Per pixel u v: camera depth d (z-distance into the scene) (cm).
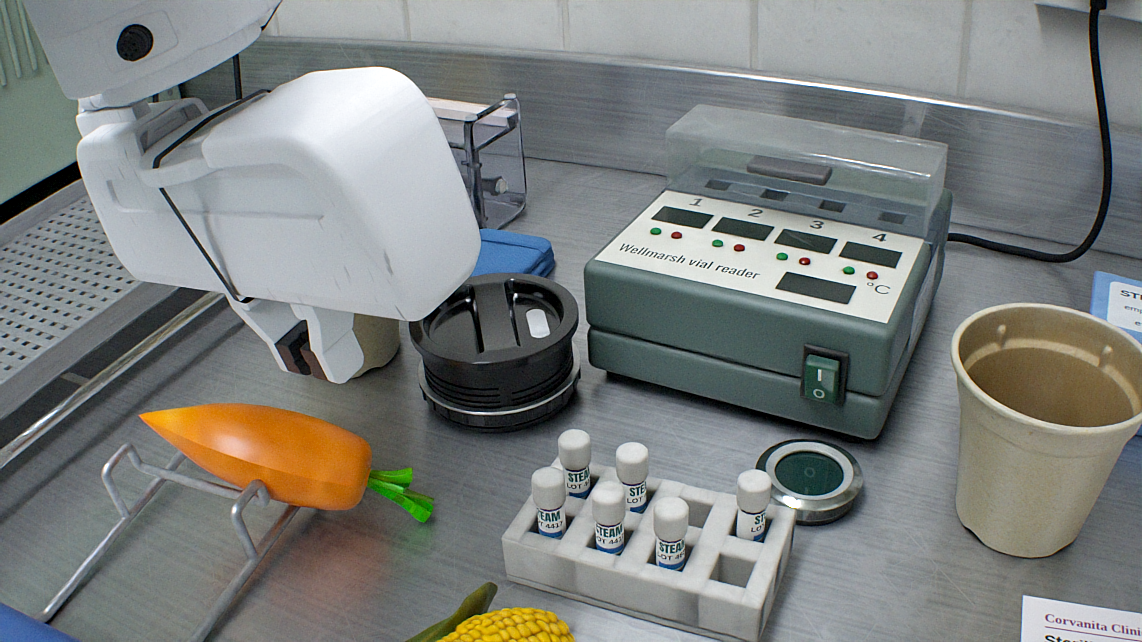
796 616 38.1
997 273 59.8
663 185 73.8
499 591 40.5
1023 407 42.6
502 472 47.1
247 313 39.3
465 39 79.4
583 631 38.4
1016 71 60.3
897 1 61.9
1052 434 34.2
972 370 40.8
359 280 31.5
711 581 36.8
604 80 73.1
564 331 48.5
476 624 32.5
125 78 28.9
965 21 60.4
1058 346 40.9
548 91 75.8
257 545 42.3
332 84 30.9
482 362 46.7
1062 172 60.1
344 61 83.4
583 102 74.9
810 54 66.8
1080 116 59.6
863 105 64.7
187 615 40.0
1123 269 59.3
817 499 41.8
